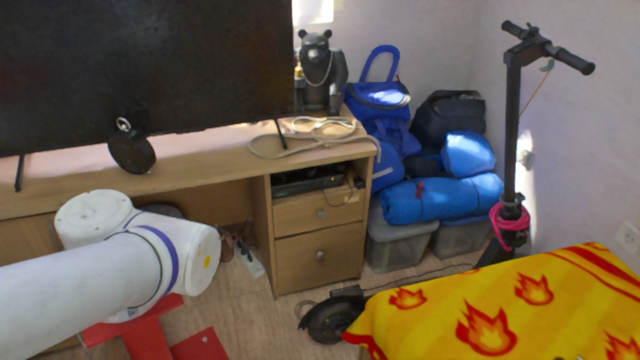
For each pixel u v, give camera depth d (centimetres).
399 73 209.2
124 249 79.8
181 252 91.7
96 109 141.6
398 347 125.8
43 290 61.0
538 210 190.3
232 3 134.5
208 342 179.5
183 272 91.7
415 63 208.5
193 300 196.6
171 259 87.6
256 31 141.7
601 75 150.8
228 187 210.1
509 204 166.8
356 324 143.9
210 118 155.1
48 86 133.4
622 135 147.3
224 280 205.3
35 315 58.6
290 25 143.8
